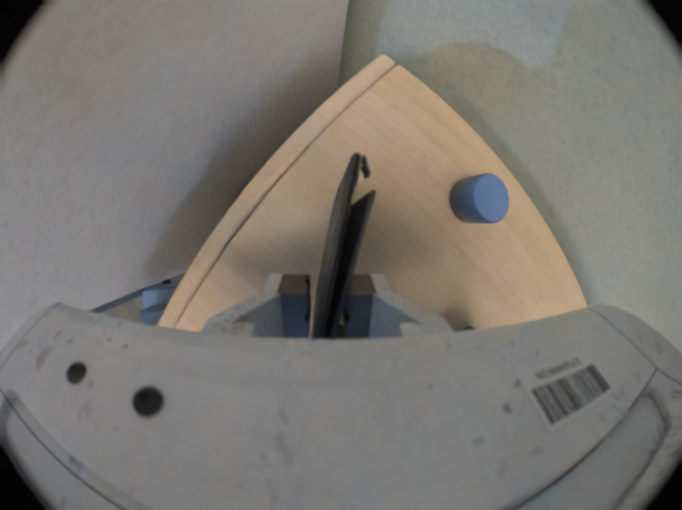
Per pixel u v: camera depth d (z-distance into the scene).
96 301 0.121
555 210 0.189
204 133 0.138
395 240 0.180
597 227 0.146
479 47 0.113
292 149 0.167
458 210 0.170
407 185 0.176
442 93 0.187
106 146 0.069
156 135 0.098
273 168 0.168
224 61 0.098
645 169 0.064
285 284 0.083
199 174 0.170
